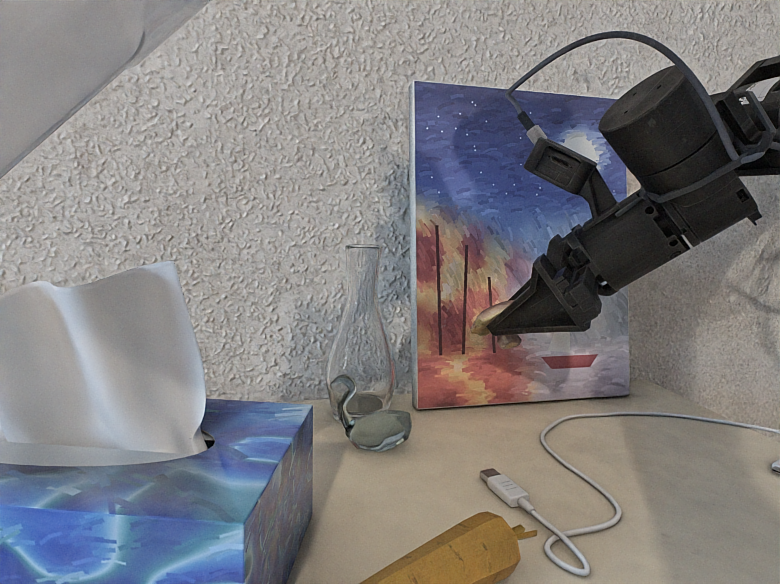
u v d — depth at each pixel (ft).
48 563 0.679
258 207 1.634
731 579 0.923
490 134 1.676
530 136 1.296
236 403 1.024
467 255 1.654
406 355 1.842
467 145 1.657
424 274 1.619
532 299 1.311
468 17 1.686
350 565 0.928
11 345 0.770
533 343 1.708
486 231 1.671
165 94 1.516
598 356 1.767
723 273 2.111
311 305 1.729
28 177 1.470
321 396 1.793
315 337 1.751
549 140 1.303
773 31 1.968
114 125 1.499
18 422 0.820
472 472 1.263
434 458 1.327
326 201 1.681
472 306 1.657
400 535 1.016
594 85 1.832
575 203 1.749
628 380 1.795
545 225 1.722
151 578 0.671
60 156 1.480
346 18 1.598
